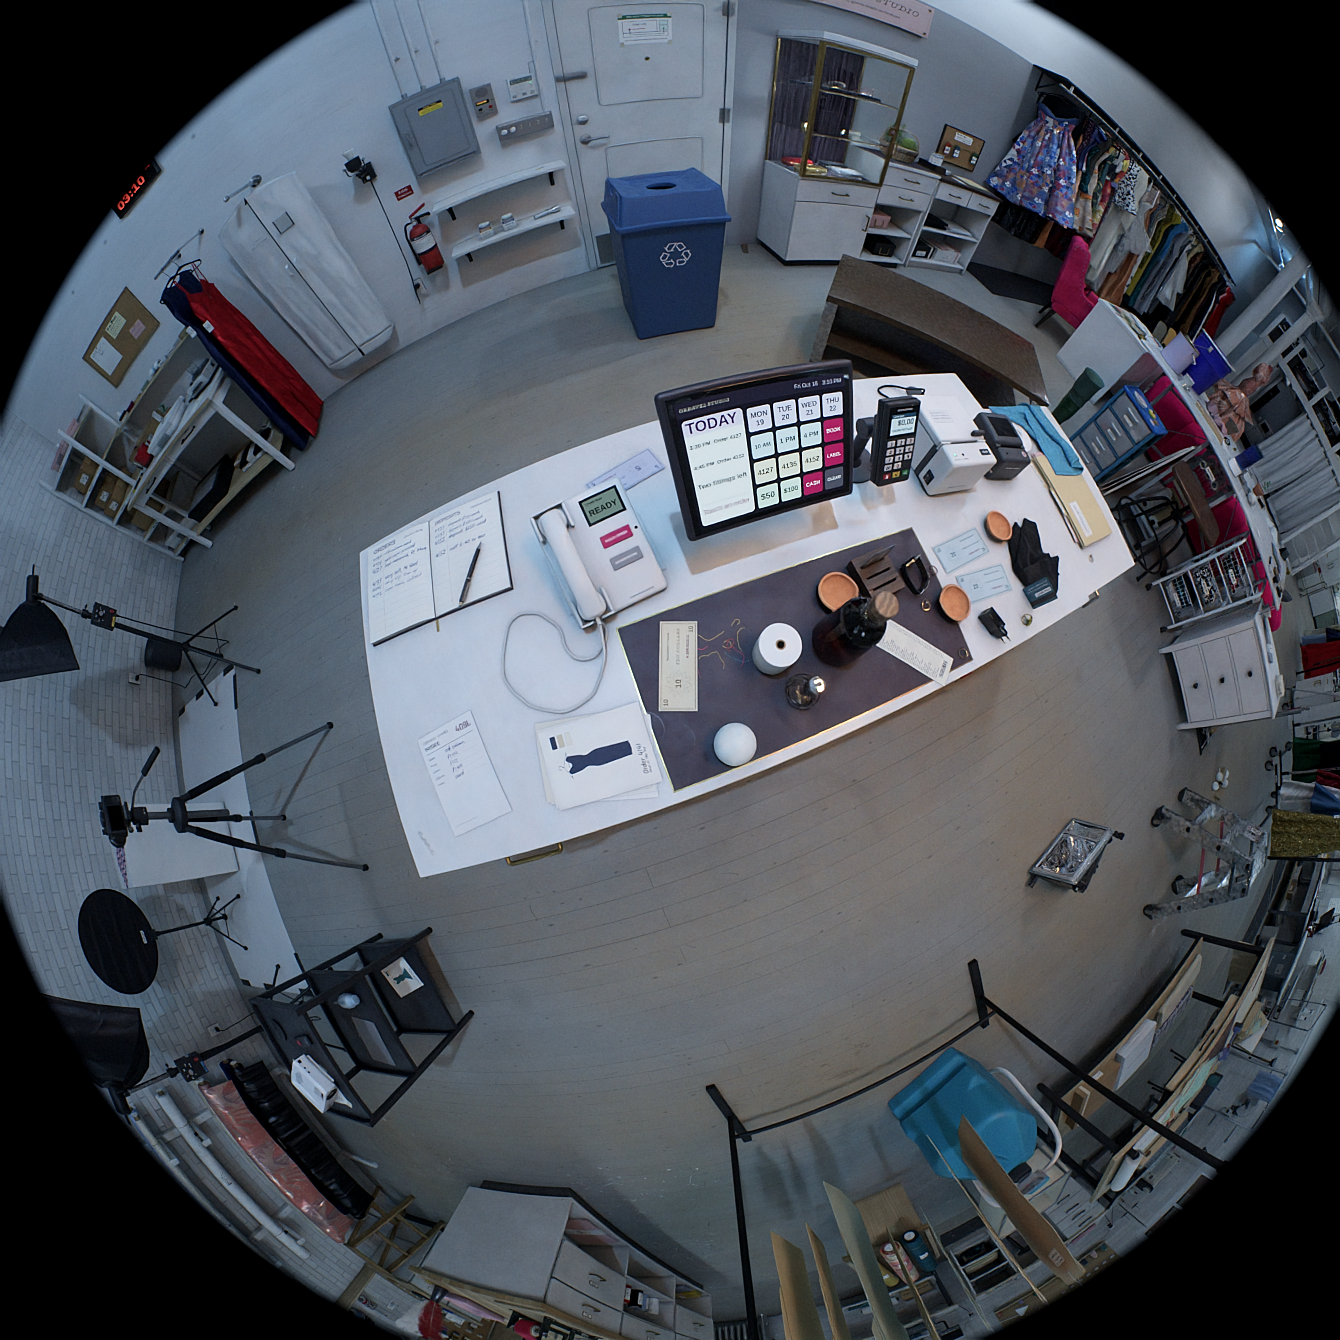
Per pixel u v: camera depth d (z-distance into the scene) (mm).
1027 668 1478
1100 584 794
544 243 1665
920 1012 1194
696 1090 1139
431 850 654
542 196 1327
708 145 1220
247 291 756
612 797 678
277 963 1147
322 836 1330
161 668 1311
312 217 630
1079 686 1460
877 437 629
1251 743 1326
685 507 586
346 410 1809
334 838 1332
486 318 1918
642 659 725
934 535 775
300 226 622
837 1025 1202
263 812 1333
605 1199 916
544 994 1235
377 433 1744
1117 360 1430
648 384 1744
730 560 760
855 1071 1141
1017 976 1195
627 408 1713
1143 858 1260
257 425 1608
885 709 707
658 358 1784
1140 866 1252
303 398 1566
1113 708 1435
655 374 1758
